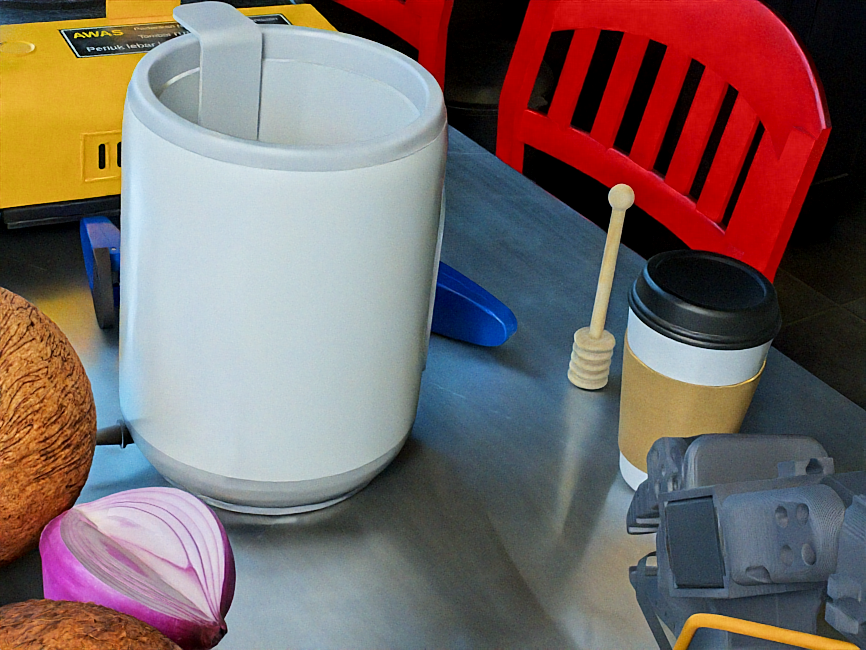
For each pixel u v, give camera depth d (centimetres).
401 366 65.4
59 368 58.3
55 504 58.9
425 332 67.5
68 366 58.9
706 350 65.0
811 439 47.3
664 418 67.5
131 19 87.0
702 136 148.2
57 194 82.0
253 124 68.6
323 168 57.8
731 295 66.3
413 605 63.4
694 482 45.9
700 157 149.0
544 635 62.8
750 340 65.1
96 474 68.3
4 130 78.9
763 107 140.3
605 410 76.7
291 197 58.0
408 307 63.9
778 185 134.8
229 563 57.3
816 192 251.9
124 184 62.4
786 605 46.0
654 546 68.2
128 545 58.3
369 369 63.7
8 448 56.1
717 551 41.6
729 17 144.7
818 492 38.9
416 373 67.5
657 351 66.1
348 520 67.5
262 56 67.7
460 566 65.8
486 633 62.5
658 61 222.1
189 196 58.8
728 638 45.4
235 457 64.2
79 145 81.1
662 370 66.4
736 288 67.0
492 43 225.3
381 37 235.9
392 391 65.6
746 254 138.0
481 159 99.0
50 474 57.7
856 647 39.0
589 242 91.2
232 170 57.7
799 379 81.0
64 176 81.7
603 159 158.3
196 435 64.1
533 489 70.8
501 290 85.5
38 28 84.6
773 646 45.7
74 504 61.7
